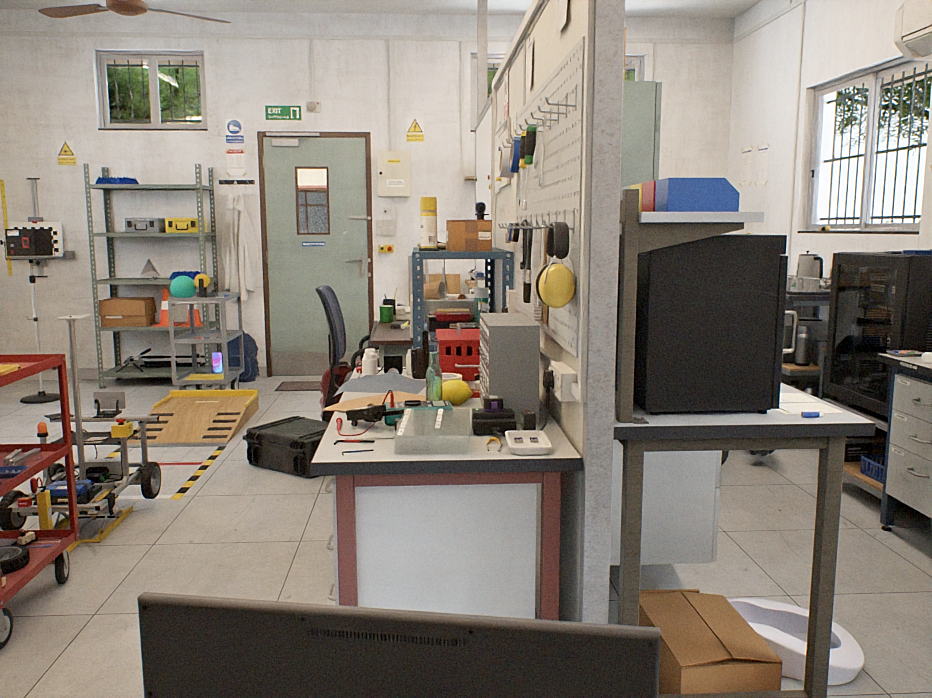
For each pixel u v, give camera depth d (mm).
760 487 3966
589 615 1798
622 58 1619
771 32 6020
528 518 1853
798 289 4864
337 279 6860
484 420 1956
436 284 3925
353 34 6564
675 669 1987
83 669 2336
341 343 4790
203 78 6627
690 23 6698
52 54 6460
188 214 6708
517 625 1357
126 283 6363
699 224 1741
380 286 6887
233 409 5289
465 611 1879
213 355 6199
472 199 6818
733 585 2878
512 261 2968
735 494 3862
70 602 2756
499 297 3646
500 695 1377
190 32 6493
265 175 6697
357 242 6822
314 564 3065
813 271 5079
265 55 6551
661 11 6499
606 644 1335
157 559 3114
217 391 5662
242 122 6618
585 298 1703
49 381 6775
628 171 2997
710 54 6745
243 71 6560
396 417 2055
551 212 2076
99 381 6465
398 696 1407
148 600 1455
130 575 2970
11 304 6740
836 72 5091
